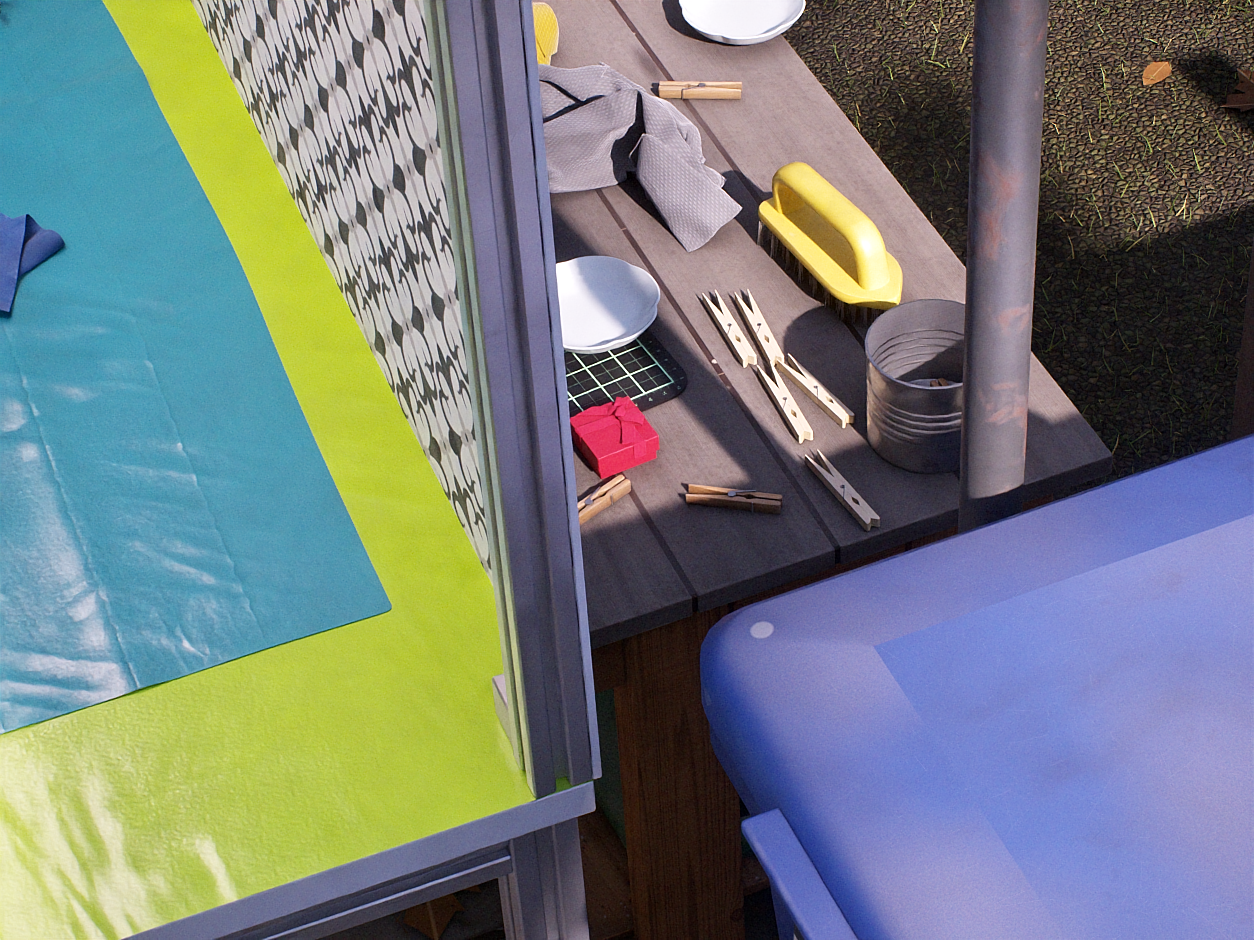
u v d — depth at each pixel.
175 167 2.449
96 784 1.992
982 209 1.859
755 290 2.514
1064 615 1.851
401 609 2.090
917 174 3.554
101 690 2.049
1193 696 1.800
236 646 2.071
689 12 2.767
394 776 1.984
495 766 1.985
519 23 1.557
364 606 2.092
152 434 2.226
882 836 1.750
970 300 1.918
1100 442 2.366
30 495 2.187
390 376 2.236
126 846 1.954
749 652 1.858
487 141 1.611
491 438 1.746
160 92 2.523
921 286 2.507
